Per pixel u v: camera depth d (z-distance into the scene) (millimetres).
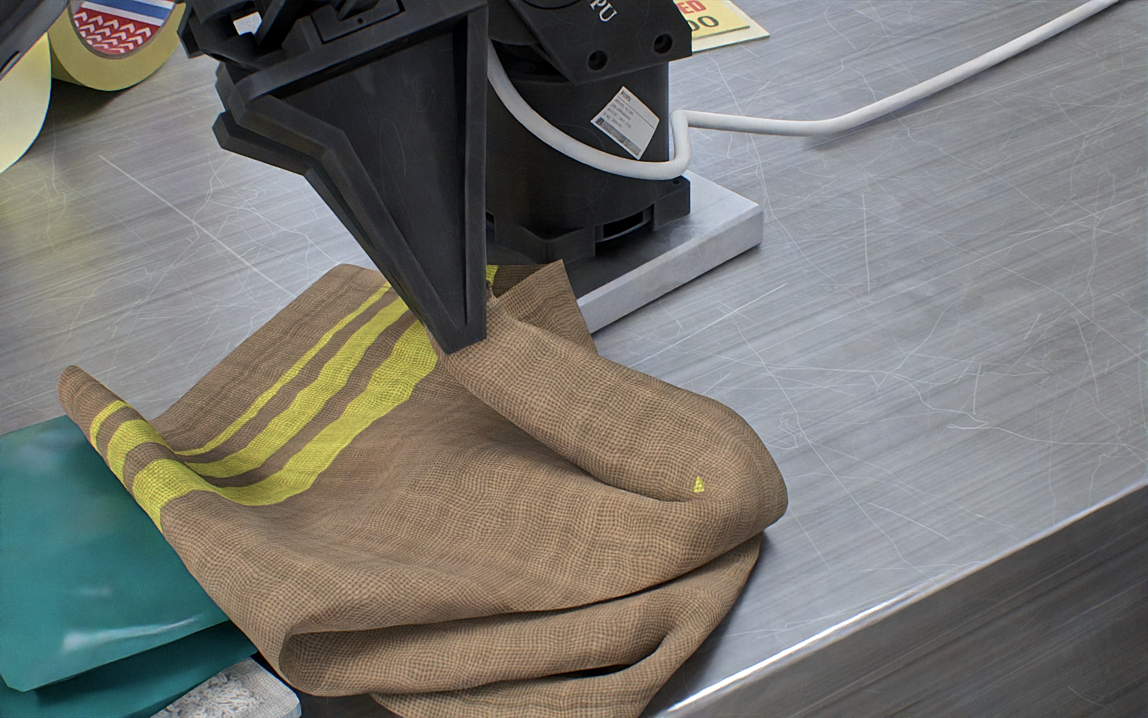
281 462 588
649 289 648
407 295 537
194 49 547
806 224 688
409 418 595
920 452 589
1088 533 572
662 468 532
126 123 758
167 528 516
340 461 580
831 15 811
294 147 525
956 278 660
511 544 531
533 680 509
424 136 532
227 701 511
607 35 598
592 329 638
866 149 726
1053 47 785
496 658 503
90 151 742
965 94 757
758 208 670
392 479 557
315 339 639
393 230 525
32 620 499
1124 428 595
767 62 780
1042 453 587
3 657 492
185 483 527
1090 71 769
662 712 510
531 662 503
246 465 587
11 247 692
